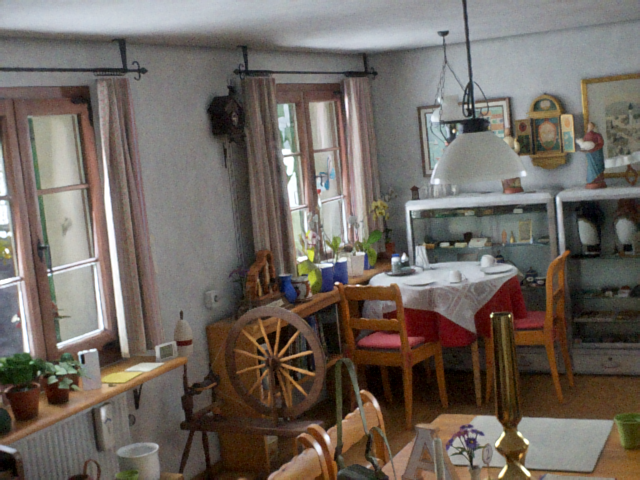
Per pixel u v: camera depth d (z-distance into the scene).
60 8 3.318
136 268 4.390
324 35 5.275
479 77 6.793
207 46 5.229
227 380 5.138
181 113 5.029
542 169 6.689
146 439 4.665
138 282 4.398
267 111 5.529
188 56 5.105
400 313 5.517
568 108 6.551
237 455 5.180
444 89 6.919
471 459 2.435
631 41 6.308
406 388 5.581
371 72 6.948
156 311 4.564
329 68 6.605
